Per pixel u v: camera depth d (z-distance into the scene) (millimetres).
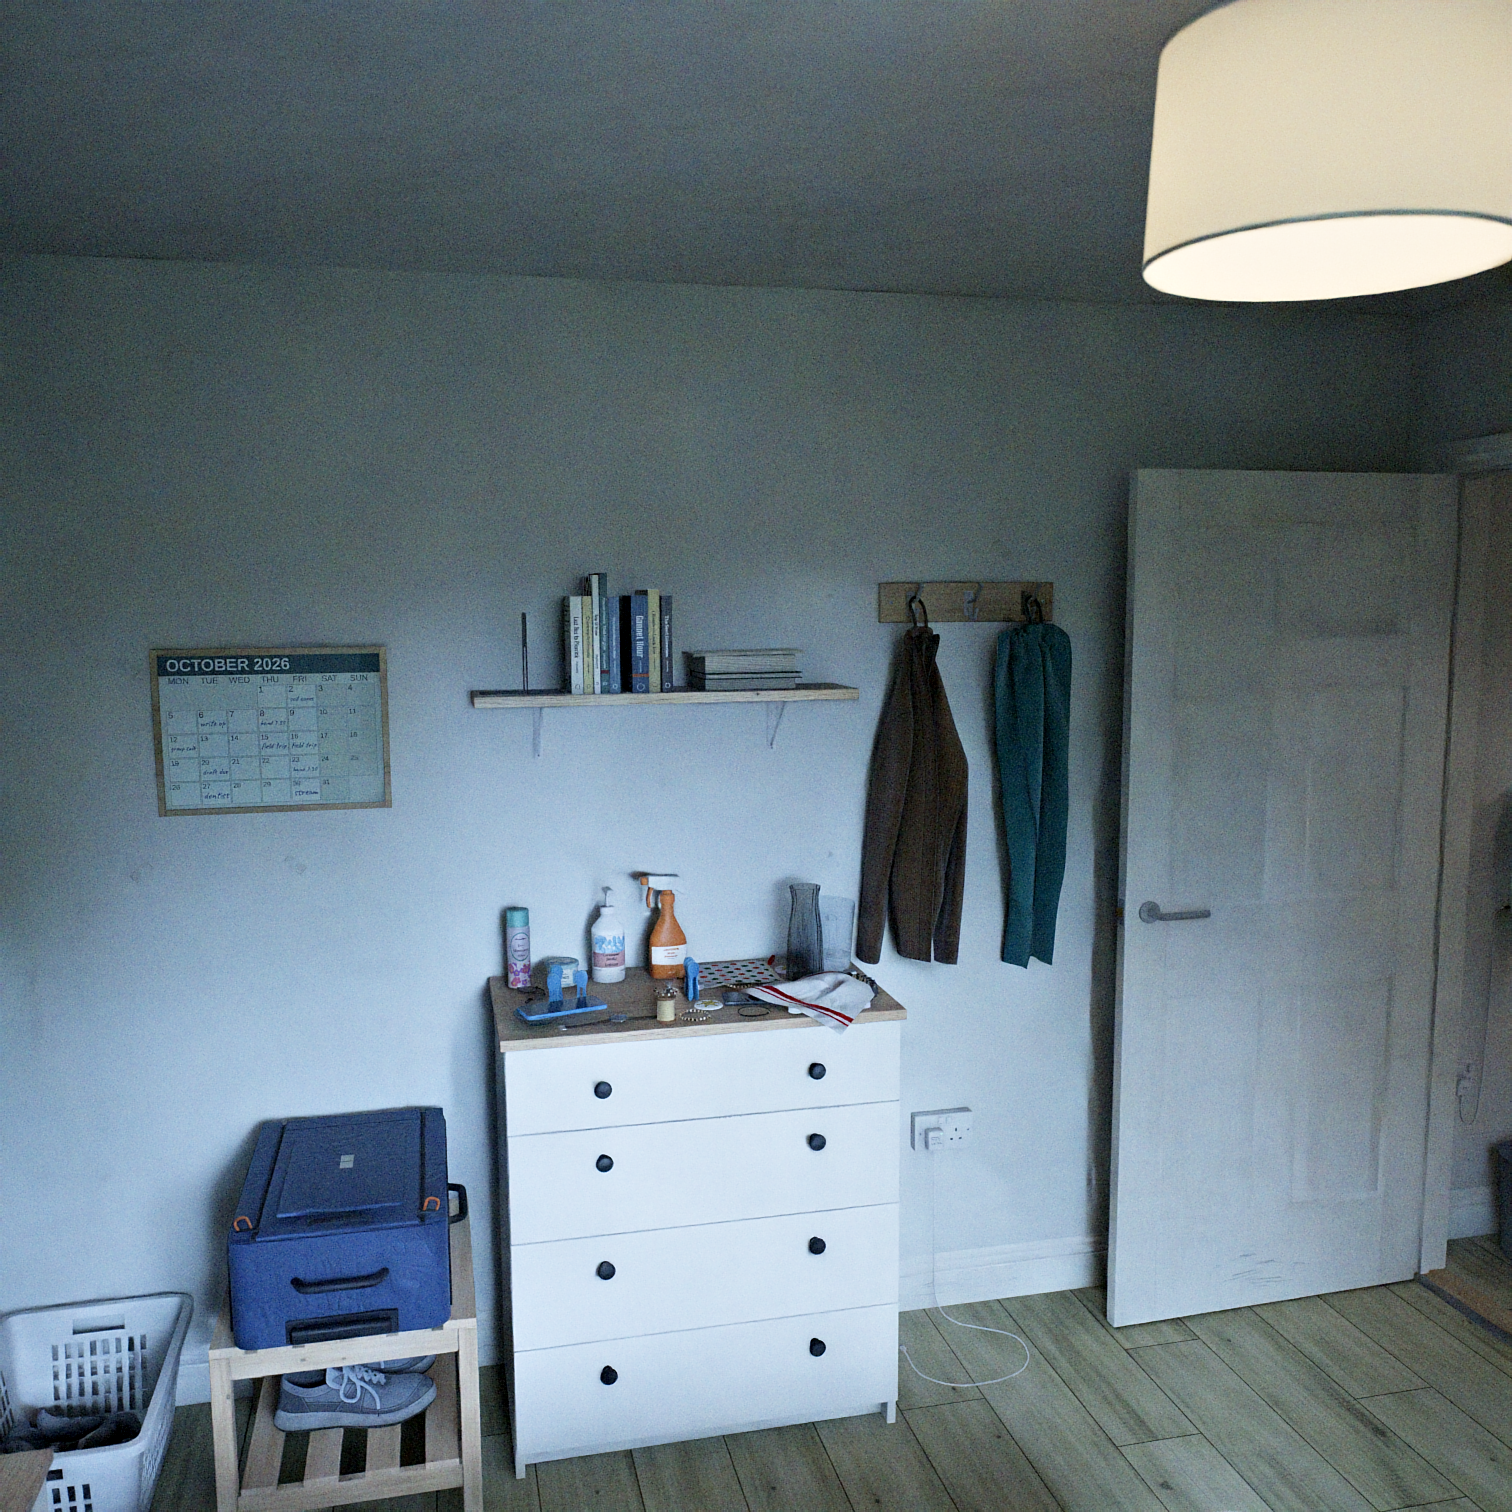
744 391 2993
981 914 3269
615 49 1669
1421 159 1154
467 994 3010
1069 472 3187
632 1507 2620
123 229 2477
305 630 2843
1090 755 3285
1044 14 1575
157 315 2710
